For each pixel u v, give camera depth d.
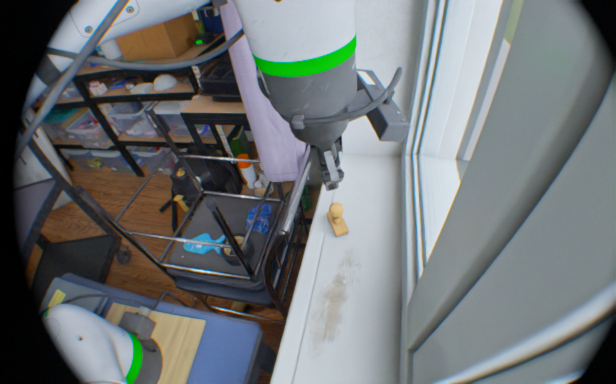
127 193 1.979
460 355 0.171
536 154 0.098
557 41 0.082
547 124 0.090
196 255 0.980
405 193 0.530
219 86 0.918
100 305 0.628
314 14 0.197
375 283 0.471
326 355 0.399
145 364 0.494
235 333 0.589
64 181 1.136
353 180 0.645
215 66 1.019
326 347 0.406
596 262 0.069
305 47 0.216
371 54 0.515
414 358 0.319
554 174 0.101
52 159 1.700
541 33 0.092
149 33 1.275
